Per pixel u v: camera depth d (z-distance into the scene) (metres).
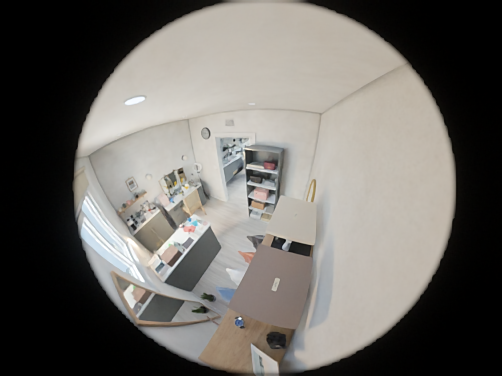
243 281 0.340
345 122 0.445
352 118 0.354
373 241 0.157
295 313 0.229
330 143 0.773
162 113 0.704
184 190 2.581
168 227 2.086
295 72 0.272
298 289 0.310
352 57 0.097
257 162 2.357
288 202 0.742
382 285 0.077
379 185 0.183
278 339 0.170
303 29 0.063
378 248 0.133
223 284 1.539
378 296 0.069
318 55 0.139
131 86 0.101
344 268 0.221
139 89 0.146
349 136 0.398
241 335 0.205
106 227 0.456
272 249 0.467
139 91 0.157
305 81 0.345
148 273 0.650
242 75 0.317
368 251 0.160
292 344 0.151
